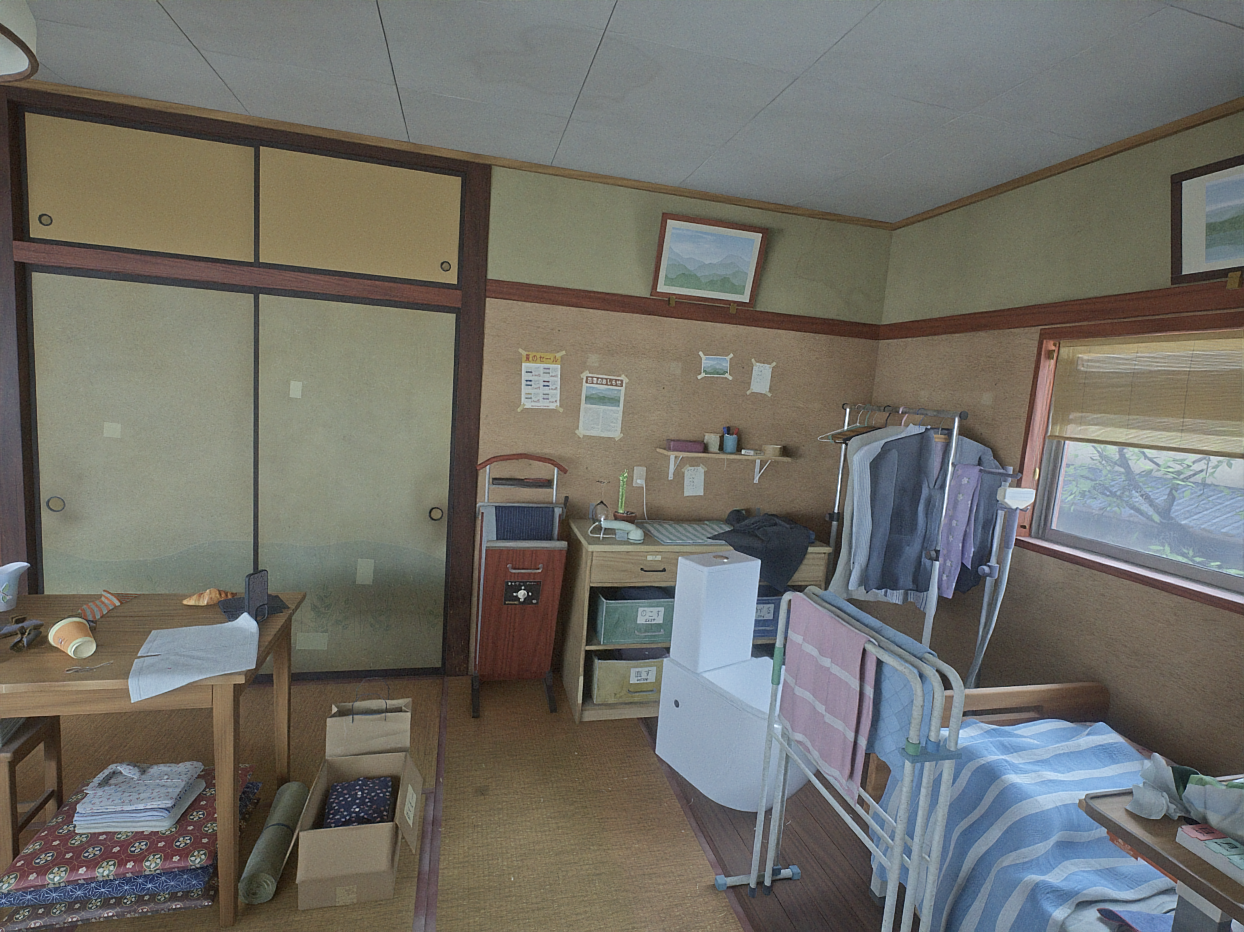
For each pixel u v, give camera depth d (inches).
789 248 124.19
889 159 95.88
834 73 72.37
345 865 64.14
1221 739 70.63
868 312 130.55
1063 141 85.27
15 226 93.12
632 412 120.73
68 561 102.15
